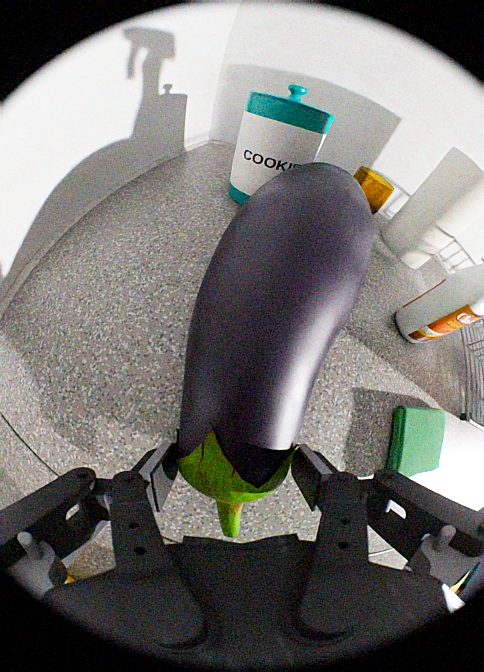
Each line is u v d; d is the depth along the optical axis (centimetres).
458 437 18.1
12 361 10.0
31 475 7.2
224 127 28.6
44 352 11.6
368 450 15.0
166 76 9.8
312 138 13.4
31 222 10.8
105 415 11.6
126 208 19.1
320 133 13.0
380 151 22.9
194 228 19.7
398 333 21.1
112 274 15.7
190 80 13.4
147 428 12.2
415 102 9.3
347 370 17.4
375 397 17.1
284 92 18.3
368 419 16.1
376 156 24.4
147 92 10.7
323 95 16.7
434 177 15.4
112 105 8.8
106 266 15.8
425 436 15.0
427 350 21.8
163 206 20.2
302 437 14.4
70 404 11.0
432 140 14.4
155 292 16.0
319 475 6.6
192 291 16.8
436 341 23.2
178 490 11.0
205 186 23.4
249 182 19.3
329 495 5.0
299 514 11.8
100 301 14.5
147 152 21.1
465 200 13.0
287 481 12.8
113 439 11.2
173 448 9.0
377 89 11.0
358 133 21.6
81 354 12.6
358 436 15.3
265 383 7.6
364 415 16.2
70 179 12.5
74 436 10.2
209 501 11.1
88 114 7.4
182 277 17.1
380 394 17.4
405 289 25.1
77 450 9.9
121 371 13.1
